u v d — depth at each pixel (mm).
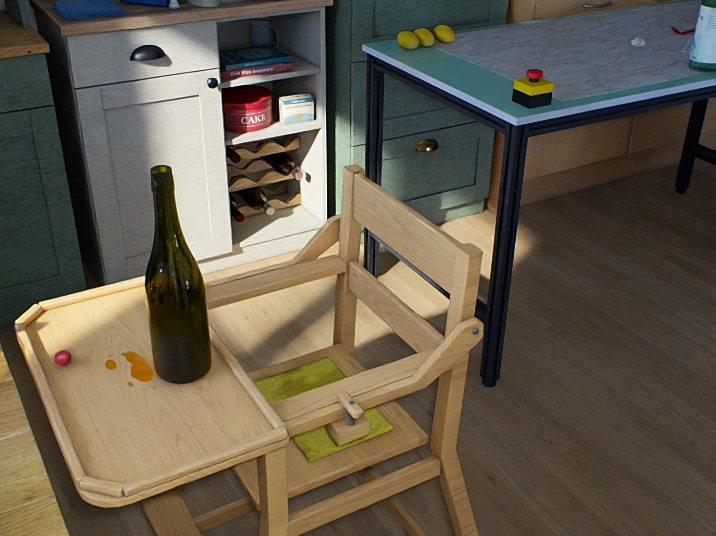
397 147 2942
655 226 3245
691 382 2388
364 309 2704
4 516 943
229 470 2060
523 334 2590
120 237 2633
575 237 3158
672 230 3217
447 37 2467
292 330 2595
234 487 2010
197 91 2549
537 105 2002
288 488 1240
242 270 2914
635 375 2414
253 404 1123
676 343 2557
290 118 2821
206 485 2015
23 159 2371
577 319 2667
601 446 2150
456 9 2820
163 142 2574
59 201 2470
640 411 2274
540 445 2151
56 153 2403
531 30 2649
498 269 2166
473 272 1183
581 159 3344
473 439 2168
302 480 1255
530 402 2302
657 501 1985
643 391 2350
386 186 3004
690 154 3411
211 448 1047
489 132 3130
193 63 2503
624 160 3590
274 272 1455
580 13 3000
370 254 2805
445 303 2741
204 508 1950
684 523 1927
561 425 2220
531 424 2222
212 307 1380
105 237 2607
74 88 2373
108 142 2486
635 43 2476
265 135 2758
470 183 3207
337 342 1583
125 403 1121
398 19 2722
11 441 1051
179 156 2622
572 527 1912
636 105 2150
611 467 2084
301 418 1117
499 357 2315
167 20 2395
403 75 2365
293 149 3040
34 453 1033
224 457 1023
